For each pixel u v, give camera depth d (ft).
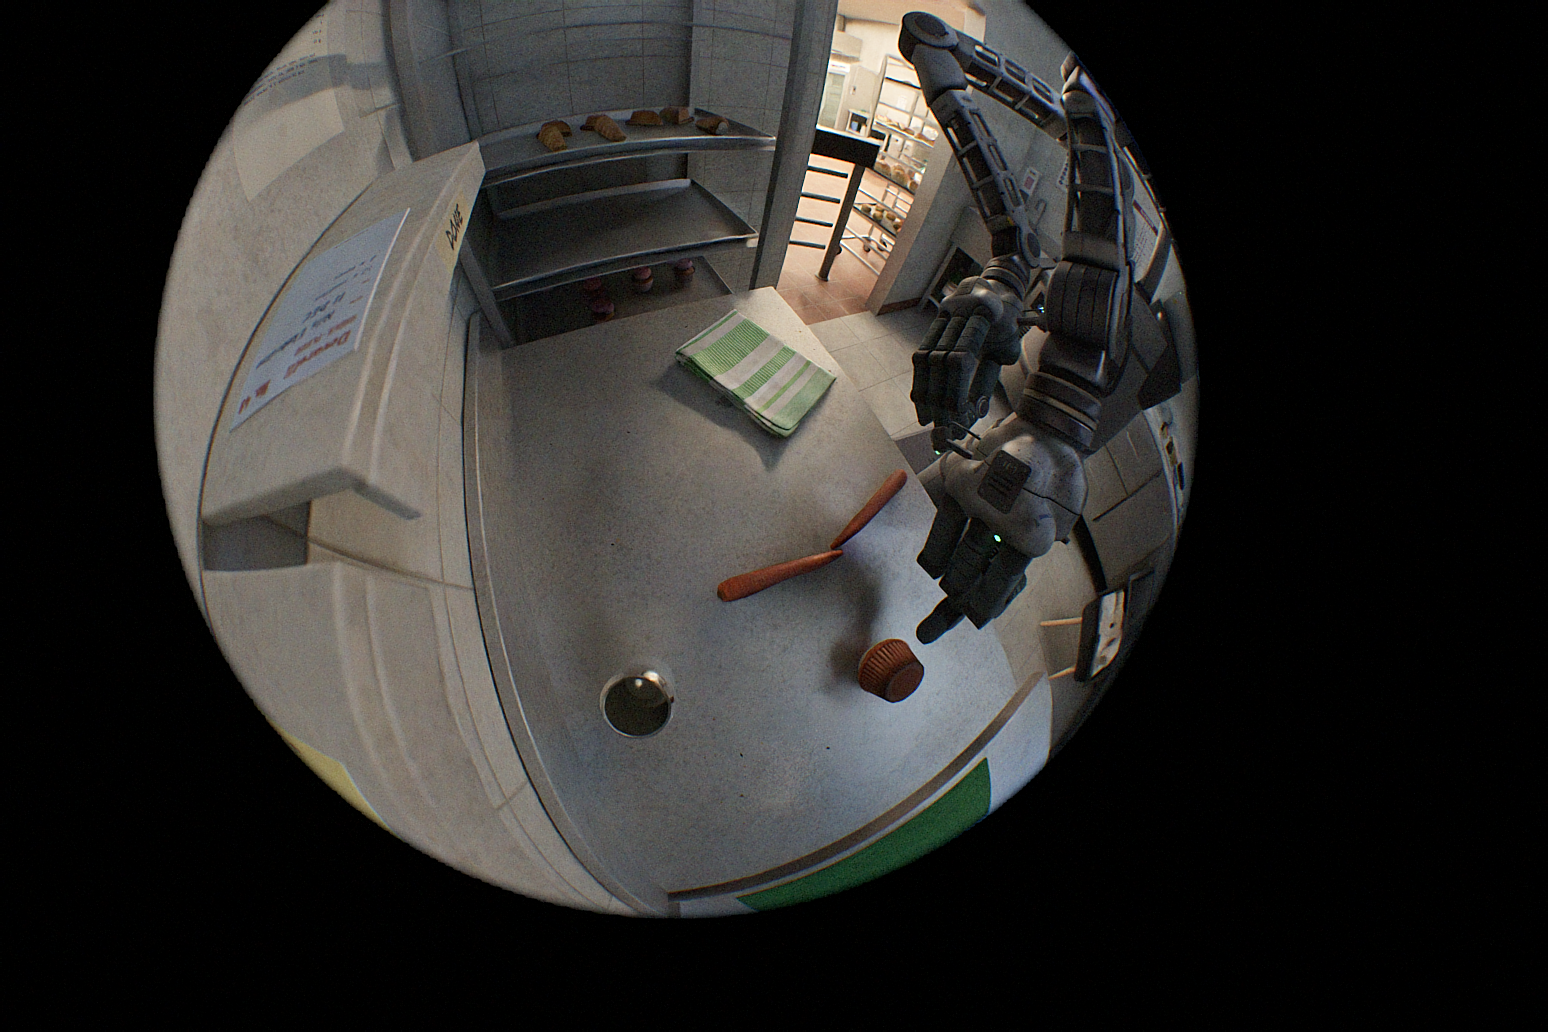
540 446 1.540
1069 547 3.345
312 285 0.305
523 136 2.047
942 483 2.799
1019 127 3.145
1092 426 0.438
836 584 1.183
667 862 0.435
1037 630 2.643
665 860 0.444
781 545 1.292
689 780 0.725
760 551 1.279
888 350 6.138
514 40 1.551
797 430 1.624
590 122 1.944
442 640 0.599
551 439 1.565
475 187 0.699
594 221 2.494
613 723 0.674
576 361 1.860
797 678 0.967
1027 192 4.094
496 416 1.508
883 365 5.883
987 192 1.159
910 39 0.965
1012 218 1.072
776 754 0.780
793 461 1.523
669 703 0.662
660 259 2.148
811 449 1.561
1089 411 0.435
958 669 0.872
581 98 2.175
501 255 2.212
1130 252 0.647
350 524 0.467
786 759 0.761
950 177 4.035
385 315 0.262
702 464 1.511
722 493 1.430
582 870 0.265
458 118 1.695
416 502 0.247
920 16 0.808
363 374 0.214
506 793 0.398
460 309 1.503
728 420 1.652
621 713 0.777
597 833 0.457
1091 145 0.293
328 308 0.266
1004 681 0.752
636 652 1.038
